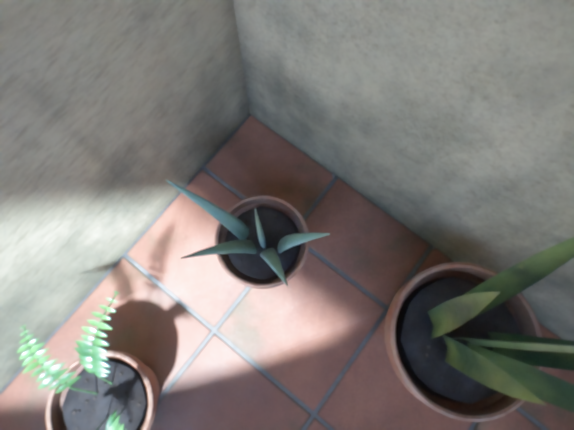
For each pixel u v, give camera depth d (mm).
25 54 469
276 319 984
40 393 936
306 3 613
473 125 590
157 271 1012
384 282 1009
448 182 753
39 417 923
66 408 785
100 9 515
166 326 977
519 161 587
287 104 928
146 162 838
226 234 895
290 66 788
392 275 1014
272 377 951
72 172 666
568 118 477
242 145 1102
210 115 941
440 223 907
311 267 1017
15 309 779
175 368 952
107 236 898
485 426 926
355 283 1010
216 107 941
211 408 931
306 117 919
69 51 516
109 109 645
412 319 771
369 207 1060
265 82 912
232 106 1008
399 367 729
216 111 954
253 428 921
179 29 663
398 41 554
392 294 1002
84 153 661
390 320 758
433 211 883
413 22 512
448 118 613
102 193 776
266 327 979
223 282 1006
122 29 565
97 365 666
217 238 854
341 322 984
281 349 966
